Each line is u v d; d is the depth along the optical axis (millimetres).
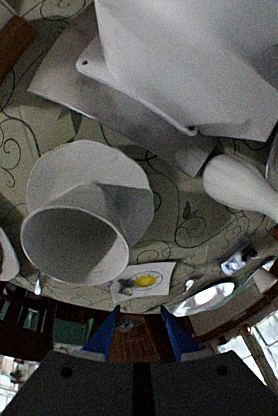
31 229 78
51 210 103
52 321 246
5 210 130
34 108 90
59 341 542
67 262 110
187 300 314
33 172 103
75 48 63
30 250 79
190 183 165
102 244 133
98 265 116
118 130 111
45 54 64
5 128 88
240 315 1132
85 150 108
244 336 1084
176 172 155
